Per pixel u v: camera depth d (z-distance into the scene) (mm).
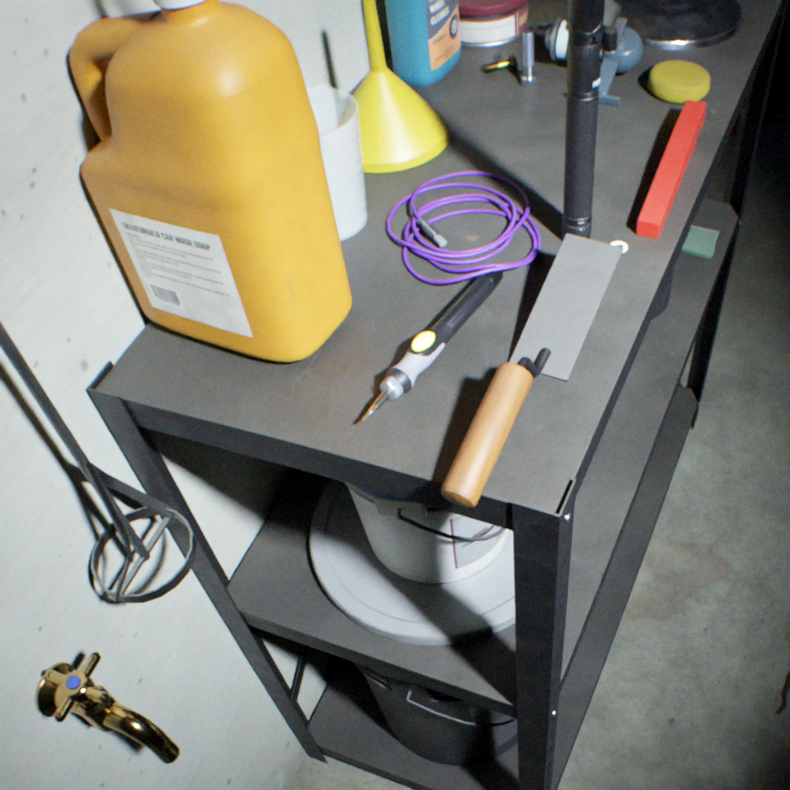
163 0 450
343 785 1456
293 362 689
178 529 866
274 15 729
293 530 1055
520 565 677
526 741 1009
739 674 1508
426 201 780
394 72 872
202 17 464
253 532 1058
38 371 634
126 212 591
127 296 699
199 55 465
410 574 980
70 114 567
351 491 894
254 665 1158
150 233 599
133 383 692
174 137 506
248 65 476
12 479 648
